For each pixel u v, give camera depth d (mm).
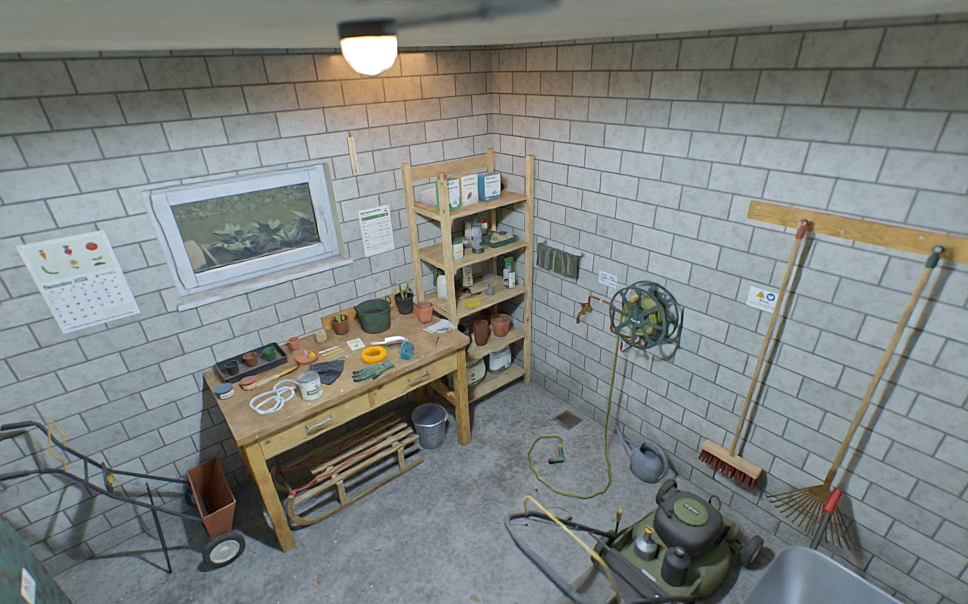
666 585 2181
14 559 1724
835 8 1118
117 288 2203
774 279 2117
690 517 2243
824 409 2134
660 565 2268
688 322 2535
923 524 1976
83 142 1949
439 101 2900
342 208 2756
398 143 2830
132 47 1698
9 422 2130
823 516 2094
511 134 3107
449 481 2959
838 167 1799
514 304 3701
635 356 2906
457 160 3130
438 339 2816
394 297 3072
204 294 2485
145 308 2306
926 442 1872
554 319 3386
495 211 3452
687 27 1727
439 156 3041
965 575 1918
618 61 2353
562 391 3591
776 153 1946
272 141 2394
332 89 2485
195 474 2697
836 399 2080
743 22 1544
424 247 3208
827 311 1993
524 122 2982
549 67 2692
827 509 2092
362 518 2738
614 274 2822
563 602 2004
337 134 2585
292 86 2361
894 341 1773
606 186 2657
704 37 2013
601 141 2585
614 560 2196
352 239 2866
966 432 1763
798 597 1861
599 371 3201
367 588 2372
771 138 1942
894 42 1569
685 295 2495
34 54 1775
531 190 3061
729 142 2074
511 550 2530
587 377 3316
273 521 2434
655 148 2353
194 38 1342
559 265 3061
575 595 1334
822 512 2218
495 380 3657
